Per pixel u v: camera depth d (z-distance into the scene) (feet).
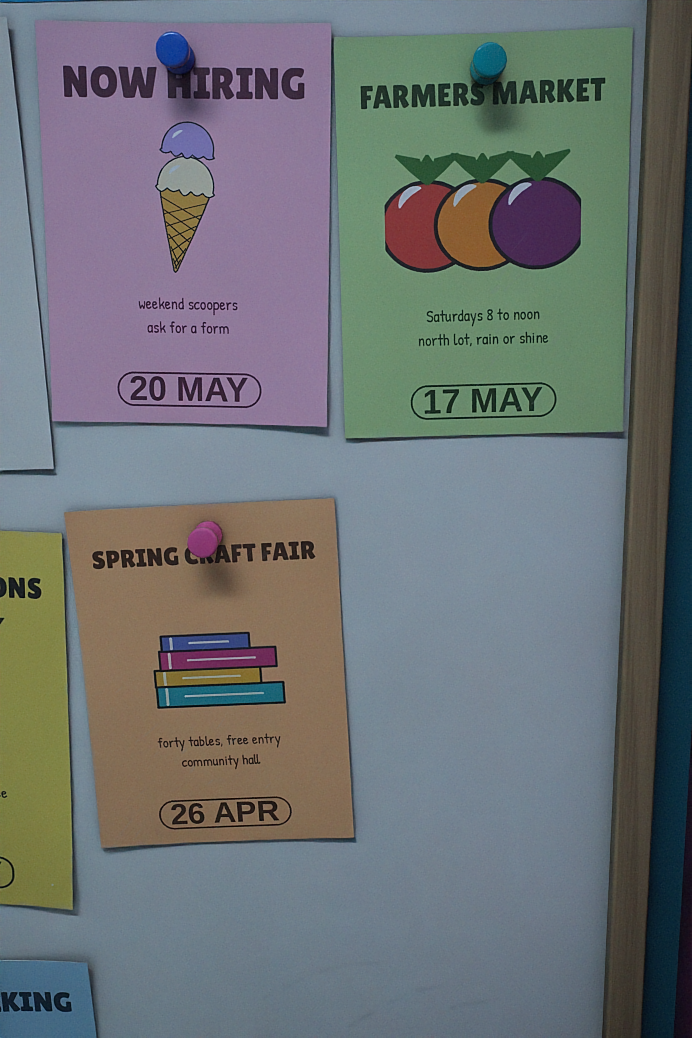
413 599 1.812
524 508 1.774
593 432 1.745
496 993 1.961
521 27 1.623
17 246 1.703
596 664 1.826
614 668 1.827
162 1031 1.996
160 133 1.661
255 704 1.850
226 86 1.645
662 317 1.673
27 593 1.820
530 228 1.675
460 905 1.926
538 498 1.770
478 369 1.723
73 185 1.680
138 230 1.692
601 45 1.618
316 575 1.802
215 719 1.858
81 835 1.918
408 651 1.831
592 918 1.925
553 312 1.701
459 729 1.857
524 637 1.820
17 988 1.977
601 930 1.929
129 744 1.871
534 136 1.649
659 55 1.595
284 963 1.960
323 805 1.884
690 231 1.721
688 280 1.737
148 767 1.879
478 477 1.766
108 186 1.679
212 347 1.729
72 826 1.915
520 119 1.645
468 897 1.923
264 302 1.711
